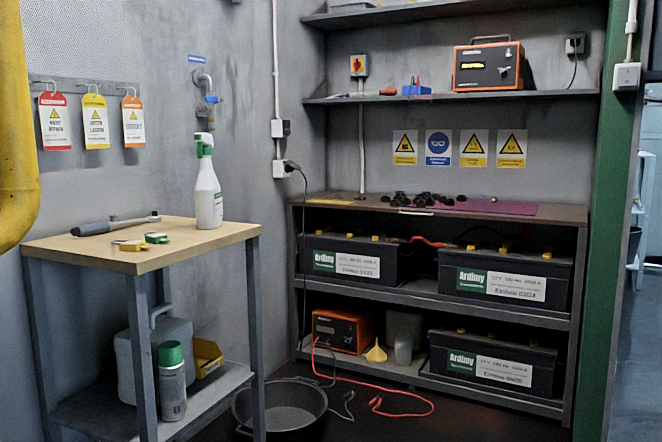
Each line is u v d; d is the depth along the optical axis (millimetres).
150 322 1349
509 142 2233
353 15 2200
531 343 1983
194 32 1715
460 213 1956
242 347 2113
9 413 1240
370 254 2200
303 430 1751
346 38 2508
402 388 2200
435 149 2393
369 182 2583
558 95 1921
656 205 4023
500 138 2247
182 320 1416
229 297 2006
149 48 1546
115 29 1430
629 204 1498
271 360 2330
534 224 2243
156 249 1155
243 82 1980
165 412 1257
